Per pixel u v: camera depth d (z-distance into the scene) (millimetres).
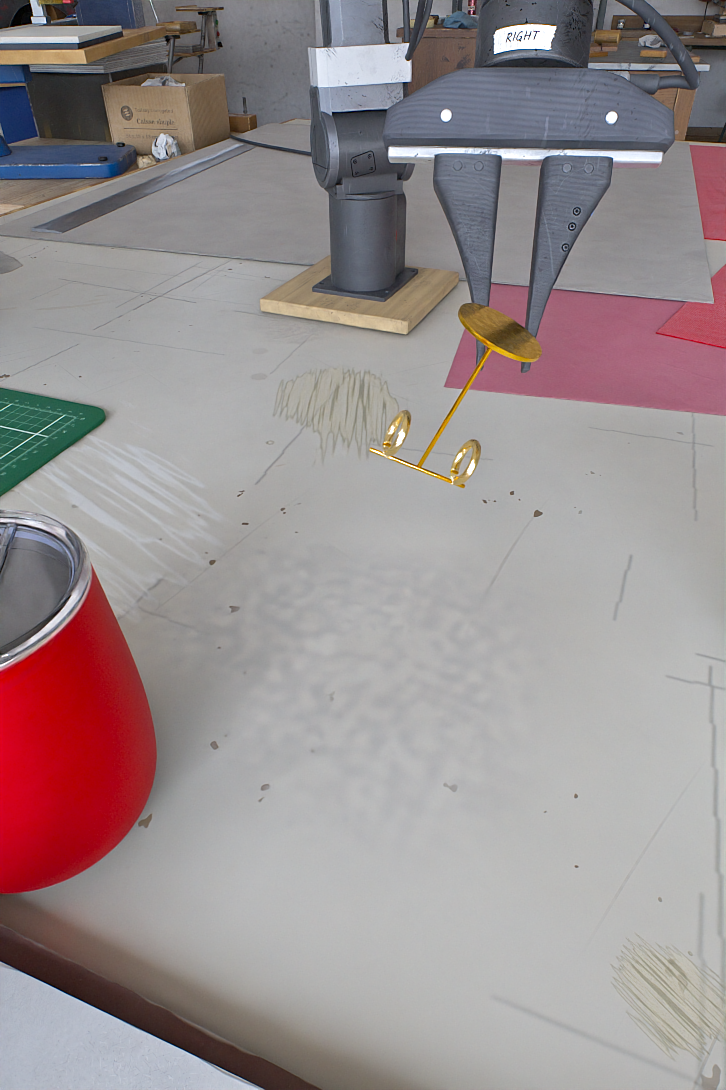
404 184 1127
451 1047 222
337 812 285
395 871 266
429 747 308
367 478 474
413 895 259
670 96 2750
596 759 303
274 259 831
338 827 280
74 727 220
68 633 210
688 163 1239
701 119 5229
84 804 234
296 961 242
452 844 274
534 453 497
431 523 434
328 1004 231
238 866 267
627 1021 227
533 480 471
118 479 473
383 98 621
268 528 431
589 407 550
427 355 626
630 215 974
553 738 312
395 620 369
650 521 435
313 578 395
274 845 274
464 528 430
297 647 355
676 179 1143
